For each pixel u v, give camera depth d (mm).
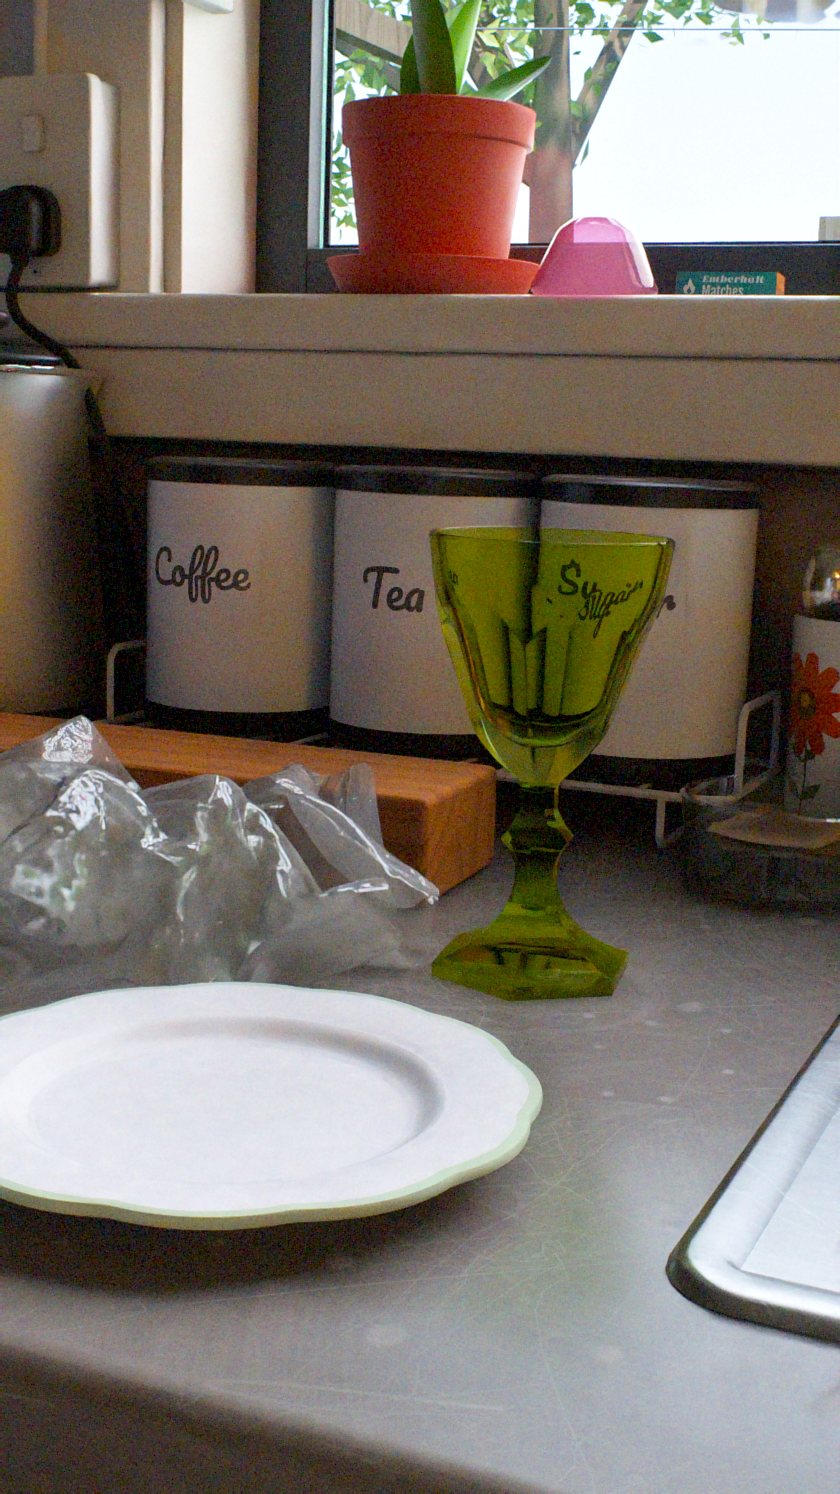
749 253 982
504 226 960
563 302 891
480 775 765
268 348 965
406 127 924
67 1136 465
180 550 915
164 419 1006
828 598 837
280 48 1078
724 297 861
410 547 862
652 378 888
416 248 944
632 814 903
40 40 1015
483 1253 424
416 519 860
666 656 824
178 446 1038
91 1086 500
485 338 910
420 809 708
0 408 927
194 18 1017
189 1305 395
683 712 831
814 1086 526
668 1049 566
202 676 921
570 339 892
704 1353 382
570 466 942
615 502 816
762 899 749
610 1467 339
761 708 920
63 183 998
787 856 826
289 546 914
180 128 1019
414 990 616
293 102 1080
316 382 964
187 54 1015
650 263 1006
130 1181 423
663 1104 520
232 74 1060
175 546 917
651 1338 387
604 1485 333
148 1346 377
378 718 883
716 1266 412
